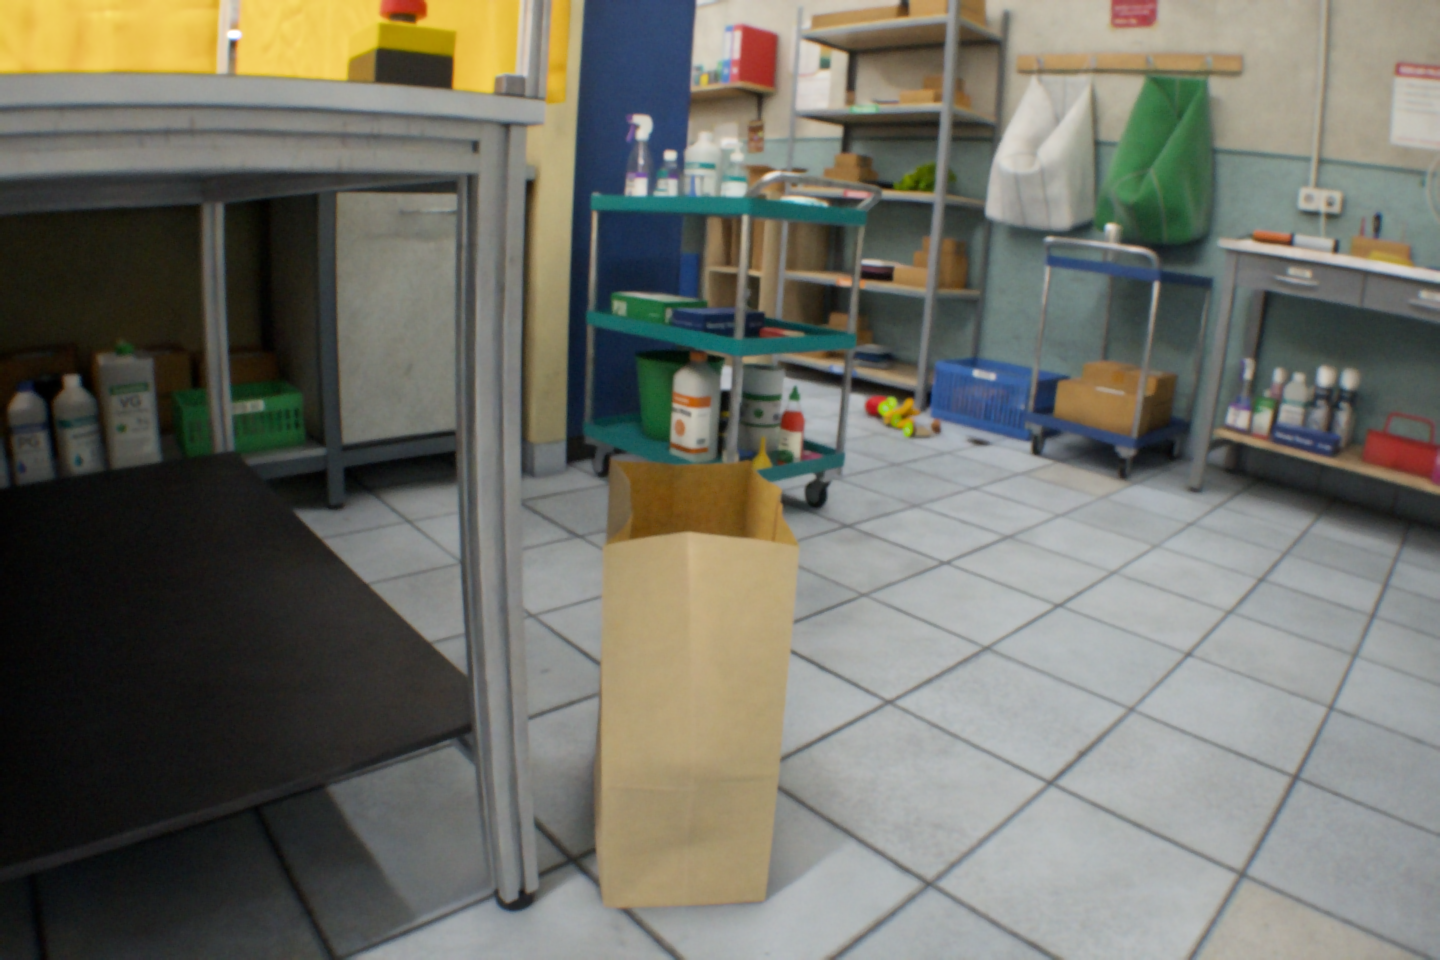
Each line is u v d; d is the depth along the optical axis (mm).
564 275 2270
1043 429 2972
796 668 1442
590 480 2390
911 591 1787
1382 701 1351
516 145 650
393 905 838
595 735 1206
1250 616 1725
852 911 896
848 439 3059
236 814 933
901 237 4048
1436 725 1258
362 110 548
